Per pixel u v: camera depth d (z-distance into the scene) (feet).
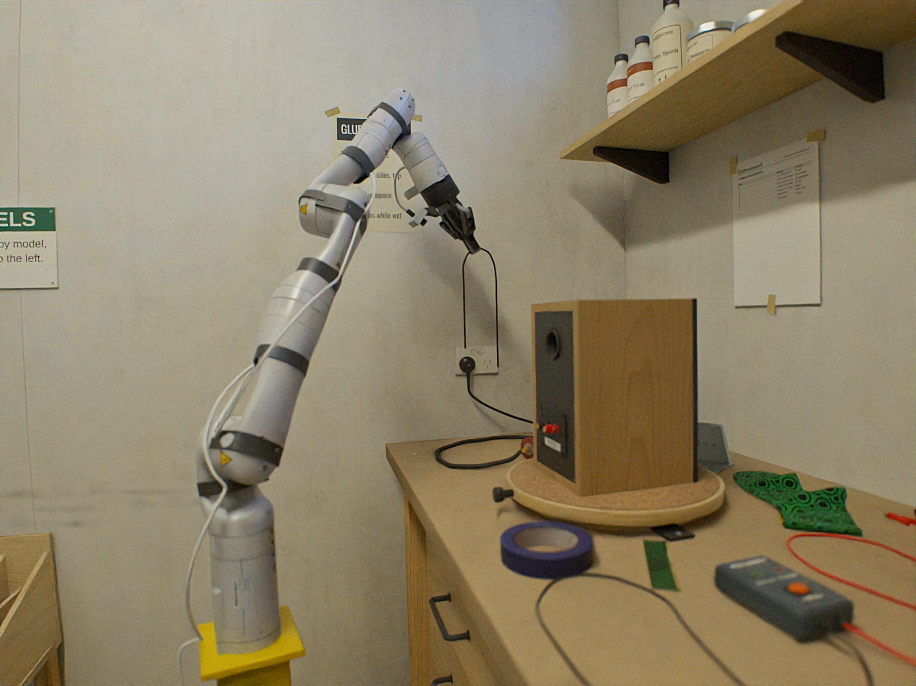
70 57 3.797
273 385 2.503
